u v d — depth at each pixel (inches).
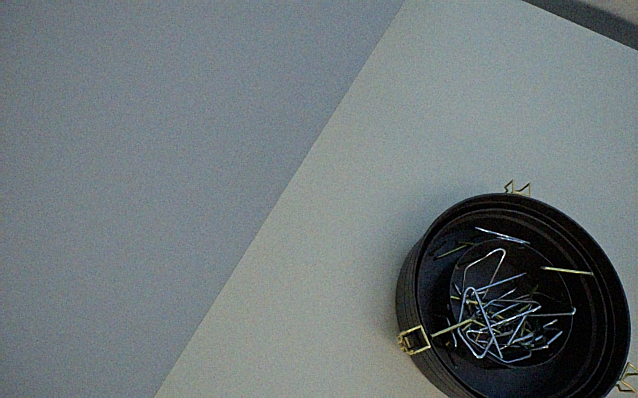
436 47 23.75
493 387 16.59
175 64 7.04
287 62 11.90
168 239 10.16
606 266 16.14
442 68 23.15
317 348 16.73
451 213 17.36
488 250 18.24
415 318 14.88
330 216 19.07
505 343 17.32
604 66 24.24
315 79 15.40
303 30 11.85
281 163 16.66
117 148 6.68
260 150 13.46
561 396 14.90
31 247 5.92
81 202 6.48
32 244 5.91
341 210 19.23
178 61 7.08
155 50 6.39
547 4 67.37
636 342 17.78
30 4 4.23
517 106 22.49
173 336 14.26
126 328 10.32
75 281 7.34
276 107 12.89
